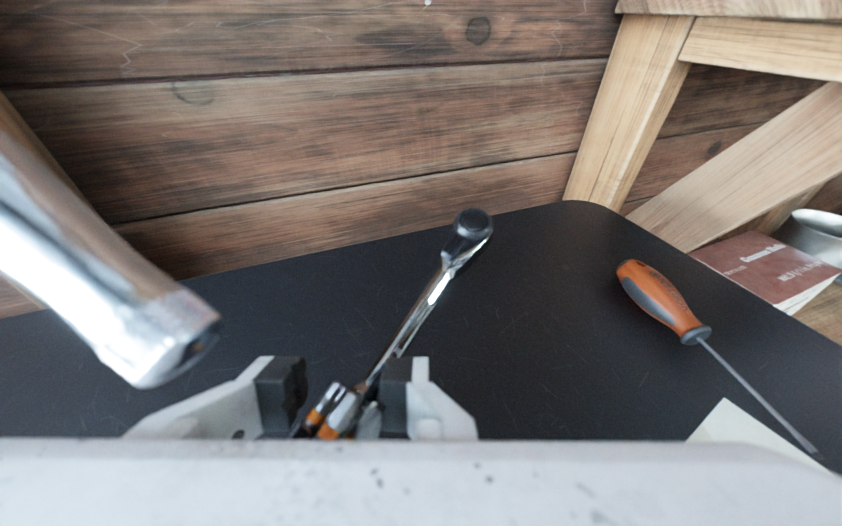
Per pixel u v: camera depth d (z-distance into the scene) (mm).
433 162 409
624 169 423
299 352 205
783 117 301
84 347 207
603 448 56
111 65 250
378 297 244
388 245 296
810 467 51
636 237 309
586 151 470
